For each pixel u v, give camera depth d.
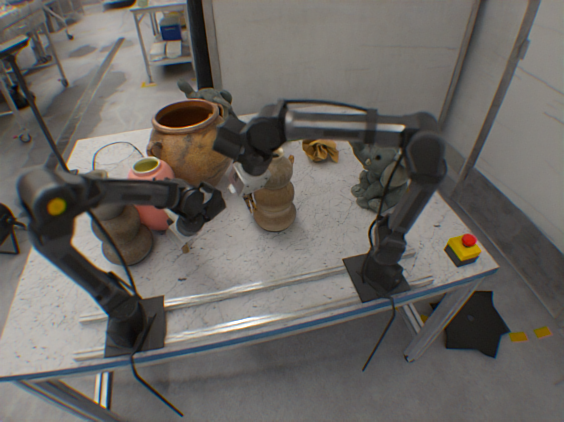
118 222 0.760
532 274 1.577
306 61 1.549
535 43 1.321
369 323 1.510
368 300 0.750
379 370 1.340
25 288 0.794
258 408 1.234
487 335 1.405
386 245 0.666
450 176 2.159
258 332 0.721
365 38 1.535
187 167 0.923
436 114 1.984
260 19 1.362
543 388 1.214
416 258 0.871
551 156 1.371
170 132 0.877
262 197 0.861
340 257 0.879
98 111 3.253
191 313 0.756
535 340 1.388
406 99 1.849
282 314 0.735
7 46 0.808
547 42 1.258
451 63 1.747
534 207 1.516
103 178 0.503
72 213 0.425
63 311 0.749
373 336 1.460
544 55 1.291
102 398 1.050
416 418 1.183
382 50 1.600
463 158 1.991
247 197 0.746
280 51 1.484
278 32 1.420
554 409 1.140
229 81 1.523
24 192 0.402
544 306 1.522
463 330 1.433
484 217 1.889
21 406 1.178
